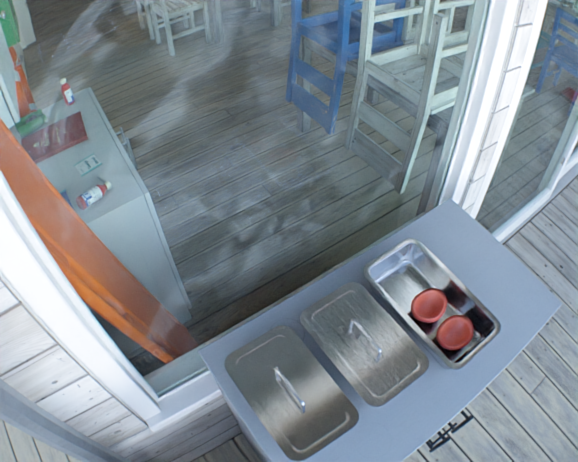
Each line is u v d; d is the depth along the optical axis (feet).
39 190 2.875
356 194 8.122
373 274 3.341
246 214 7.835
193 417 4.097
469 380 2.859
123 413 3.218
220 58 11.605
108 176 4.621
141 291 4.673
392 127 6.237
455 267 3.490
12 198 1.669
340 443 2.619
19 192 2.364
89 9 15.818
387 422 2.700
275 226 7.651
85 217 4.234
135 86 10.849
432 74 5.048
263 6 14.235
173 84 10.782
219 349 3.063
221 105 10.035
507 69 3.247
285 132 9.311
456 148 3.970
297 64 7.533
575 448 4.865
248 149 8.965
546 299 3.253
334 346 2.845
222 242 7.439
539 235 7.474
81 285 2.726
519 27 2.925
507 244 7.350
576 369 5.704
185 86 10.689
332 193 8.142
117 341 5.752
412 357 2.776
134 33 13.299
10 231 1.644
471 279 3.410
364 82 6.340
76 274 2.898
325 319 2.975
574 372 5.693
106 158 4.824
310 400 2.608
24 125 5.142
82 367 2.525
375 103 10.044
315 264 7.141
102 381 2.830
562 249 7.248
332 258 7.213
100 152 4.902
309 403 2.595
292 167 8.601
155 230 4.868
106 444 3.434
